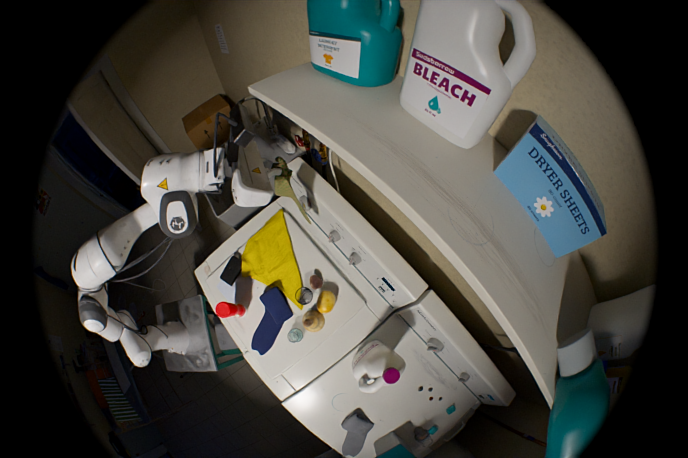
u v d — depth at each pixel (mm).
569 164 107
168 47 537
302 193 747
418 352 667
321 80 288
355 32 173
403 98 237
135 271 1588
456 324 547
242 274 716
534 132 130
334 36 195
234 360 849
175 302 746
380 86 284
